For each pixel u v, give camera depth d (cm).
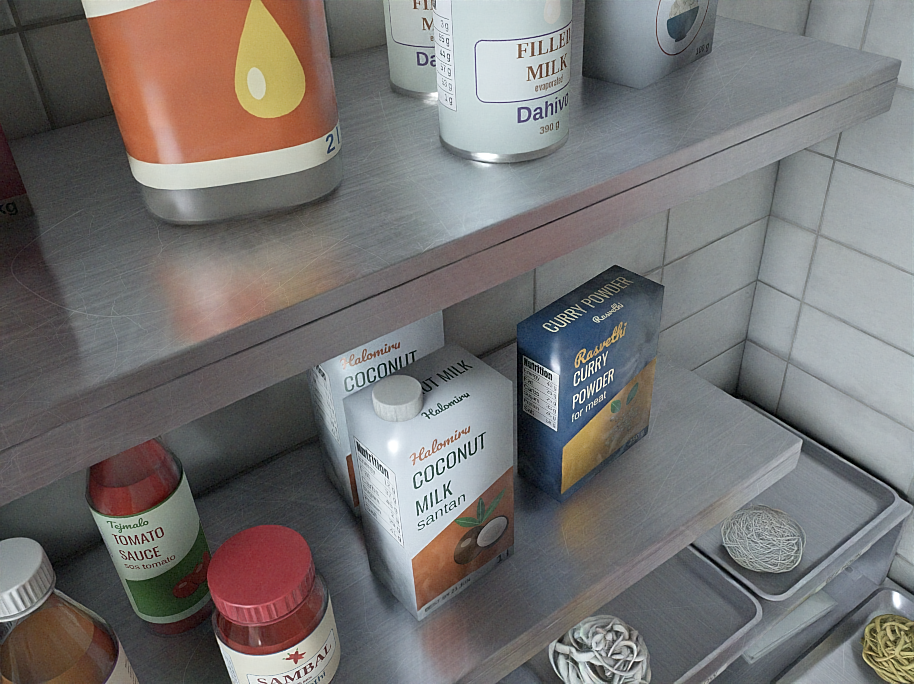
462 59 43.4
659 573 99.8
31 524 65.6
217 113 38.3
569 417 66.1
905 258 96.9
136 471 55.0
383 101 54.4
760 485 74.8
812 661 105.3
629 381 70.8
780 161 105.5
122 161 48.5
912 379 102.1
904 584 115.2
